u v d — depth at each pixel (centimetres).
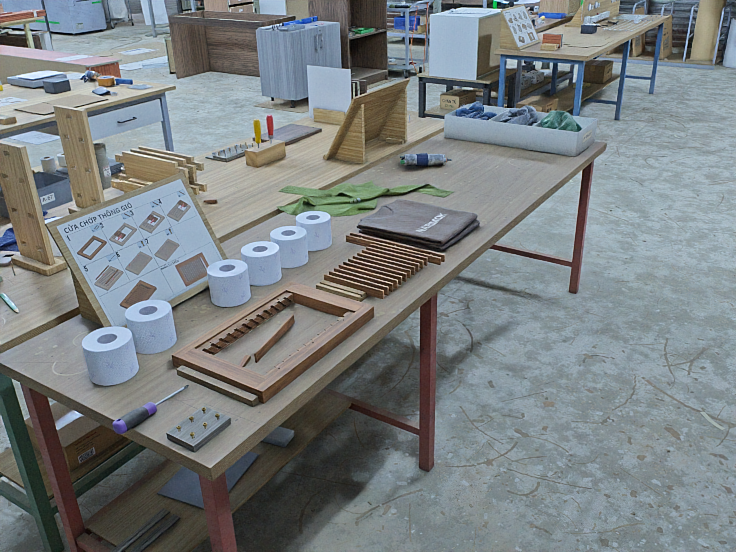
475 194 273.7
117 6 1329.3
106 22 1330.5
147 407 154.2
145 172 276.9
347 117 302.4
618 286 369.4
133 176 282.1
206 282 207.2
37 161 591.2
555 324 336.8
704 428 266.8
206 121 696.4
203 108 745.4
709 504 232.7
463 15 589.3
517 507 233.5
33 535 227.8
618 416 274.4
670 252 404.6
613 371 301.3
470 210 259.0
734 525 224.5
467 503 235.7
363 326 187.2
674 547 217.3
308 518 231.5
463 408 281.1
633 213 458.1
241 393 158.9
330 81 364.2
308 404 256.0
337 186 278.5
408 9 817.1
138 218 197.5
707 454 254.0
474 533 224.2
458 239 233.3
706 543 218.4
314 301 195.0
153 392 163.1
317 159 318.5
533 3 945.0
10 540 226.2
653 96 744.7
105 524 207.1
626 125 646.5
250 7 1077.4
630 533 222.6
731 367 301.8
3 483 225.1
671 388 289.6
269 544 222.2
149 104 452.4
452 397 287.7
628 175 524.1
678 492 237.8
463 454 257.1
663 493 237.6
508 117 334.9
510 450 258.5
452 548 219.1
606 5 700.7
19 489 246.6
